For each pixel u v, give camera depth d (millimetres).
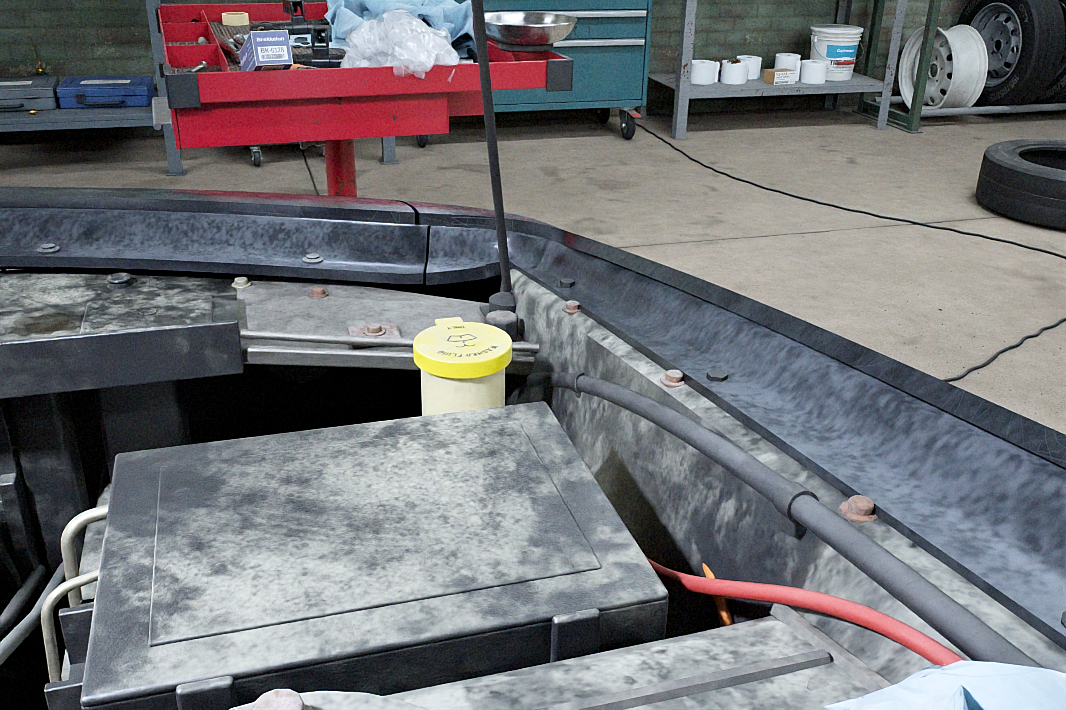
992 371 2552
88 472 1070
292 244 949
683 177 4138
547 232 892
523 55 1582
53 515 896
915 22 5444
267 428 1216
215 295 902
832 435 471
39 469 874
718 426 511
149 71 4438
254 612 394
